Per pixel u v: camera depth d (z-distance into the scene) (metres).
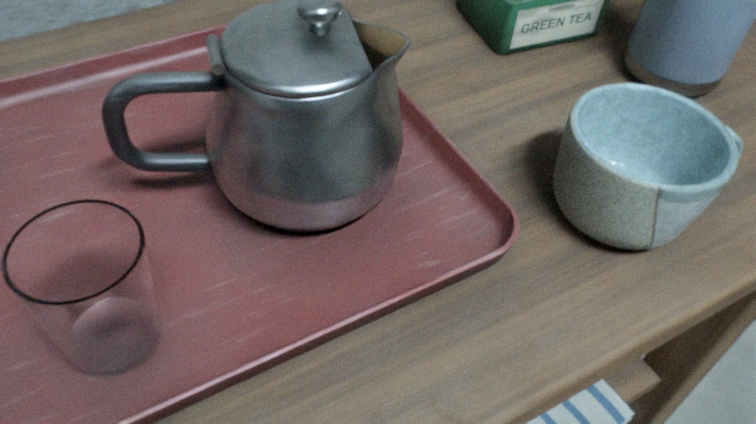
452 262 0.407
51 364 0.348
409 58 0.557
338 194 0.374
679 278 0.413
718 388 0.873
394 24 0.591
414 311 0.387
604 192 0.384
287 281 0.391
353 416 0.342
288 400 0.346
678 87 0.522
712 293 0.407
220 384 0.332
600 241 0.416
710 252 0.429
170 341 0.360
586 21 0.573
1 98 0.481
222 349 0.359
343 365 0.361
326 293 0.387
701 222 0.446
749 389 0.874
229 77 0.352
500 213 0.424
